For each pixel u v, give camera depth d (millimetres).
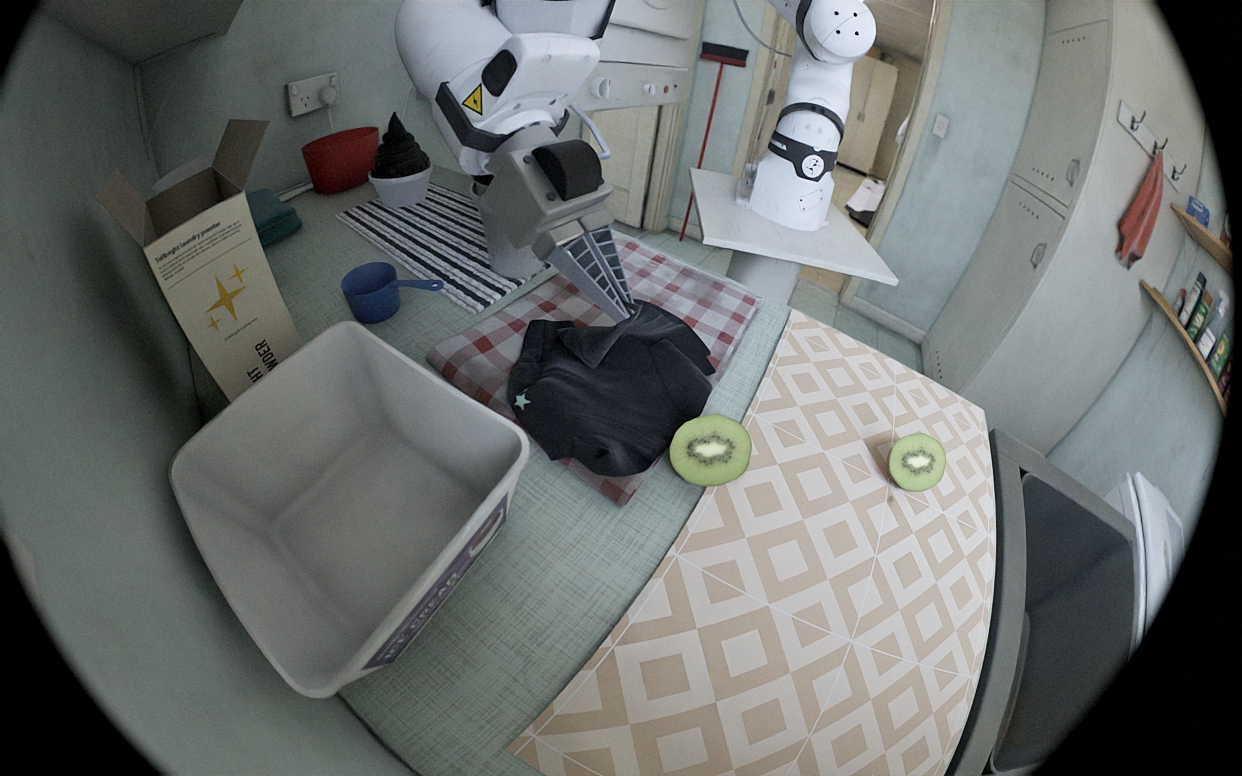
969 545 192
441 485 244
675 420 300
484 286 431
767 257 625
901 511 234
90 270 97
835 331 425
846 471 270
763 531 232
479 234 527
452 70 218
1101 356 599
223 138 207
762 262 636
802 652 157
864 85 4725
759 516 241
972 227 1414
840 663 145
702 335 393
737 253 684
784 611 183
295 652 86
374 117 773
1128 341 462
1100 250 529
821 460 280
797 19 391
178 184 187
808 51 453
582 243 255
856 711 112
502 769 99
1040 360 854
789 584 198
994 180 1221
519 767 102
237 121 194
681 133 2240
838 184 4593
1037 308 820
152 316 209
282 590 128
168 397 180
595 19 239
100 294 108
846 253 534
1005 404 1022
